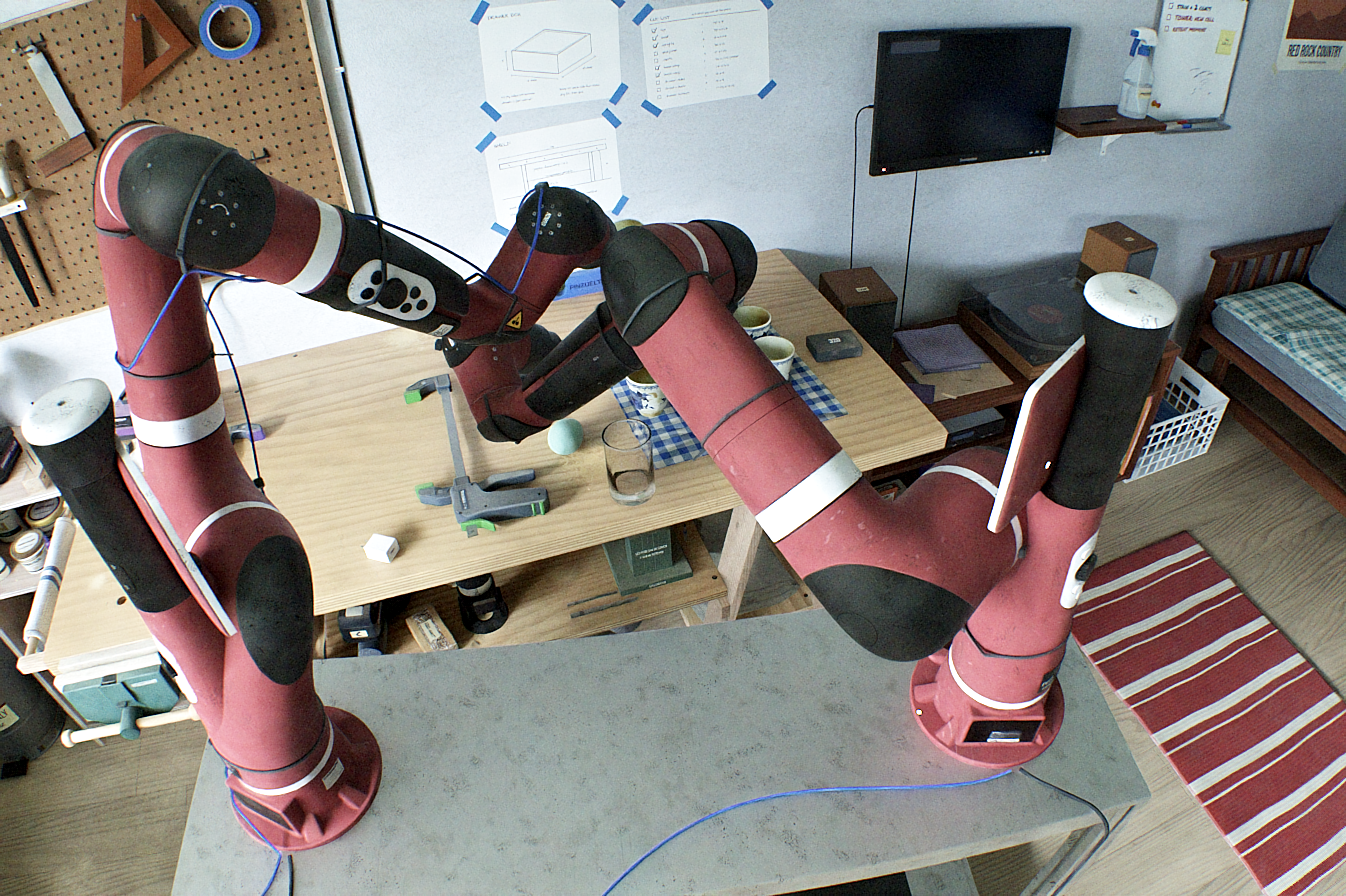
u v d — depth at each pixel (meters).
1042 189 2.175
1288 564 2.215
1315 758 1.707
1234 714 1.843
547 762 0.987
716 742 1.003
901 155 1.866
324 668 1.098
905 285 2.174
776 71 1.733
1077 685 1.028
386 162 1.580
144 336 0.752
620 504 1.349
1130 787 0.904
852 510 0.736
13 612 1.632
